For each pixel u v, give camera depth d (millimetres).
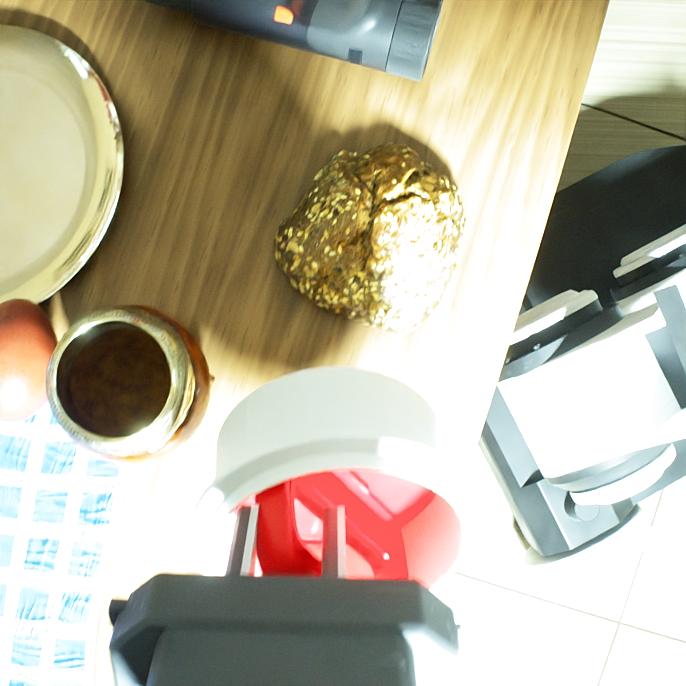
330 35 500
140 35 547
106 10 548
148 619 267
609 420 731
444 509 419
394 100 542
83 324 424
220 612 270
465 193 538
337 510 347
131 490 530
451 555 404
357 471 419
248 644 262
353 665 256
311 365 533
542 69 542
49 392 420
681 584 1343
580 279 1205
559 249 1208
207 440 531
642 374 723
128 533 528
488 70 542
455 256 518
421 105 541
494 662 1340
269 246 537
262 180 540
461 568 1350
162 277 537
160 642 263
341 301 508
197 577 284
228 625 267
